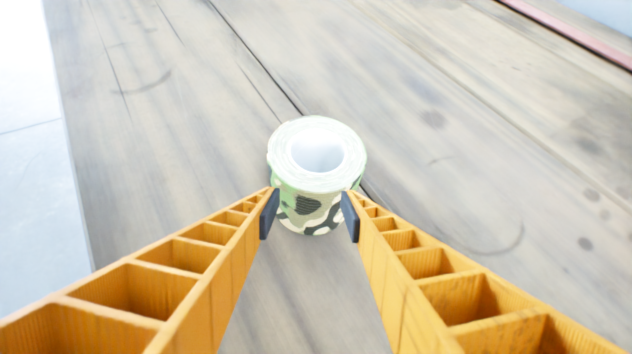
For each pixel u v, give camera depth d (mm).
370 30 311
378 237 57
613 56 320
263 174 184
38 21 1703
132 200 164
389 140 214
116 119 199
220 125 206
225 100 222
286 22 303
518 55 312
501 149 221
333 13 326
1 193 1046
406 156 206
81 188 166
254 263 150
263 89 234
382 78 260
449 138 222
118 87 218
